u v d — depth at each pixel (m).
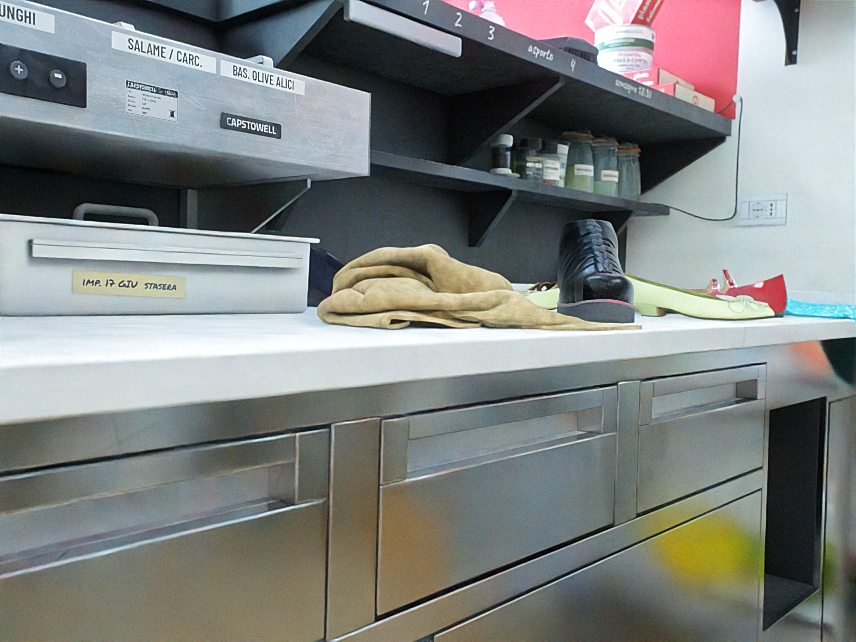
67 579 0.447
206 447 0.508
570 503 0.823
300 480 0.564
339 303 0.811
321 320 0.913
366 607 0.616
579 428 0.883
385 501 0.626
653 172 2.348
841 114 2.043
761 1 2.165
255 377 0.507
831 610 1.522
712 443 1.074
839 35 2.045
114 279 0.892
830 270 2.061
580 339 0.786
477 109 1.762
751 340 1.104
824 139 2.069
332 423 0.585
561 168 1.989
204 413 0.505
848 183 2.033
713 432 1.075
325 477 0.580
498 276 0.896
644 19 2.157
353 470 0.600
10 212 1.146
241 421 0.525
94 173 1.168
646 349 0.886
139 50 0.850
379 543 0.624
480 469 0.712
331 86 1.042
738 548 1.155
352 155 1.074
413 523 0.651
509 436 0.796
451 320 0.837
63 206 1.199
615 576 0.899
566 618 0.828
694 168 2.292
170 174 1.153
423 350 0.621
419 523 0.656
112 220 1.254
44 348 0.482
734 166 2.218
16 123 0.793
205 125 0.911
